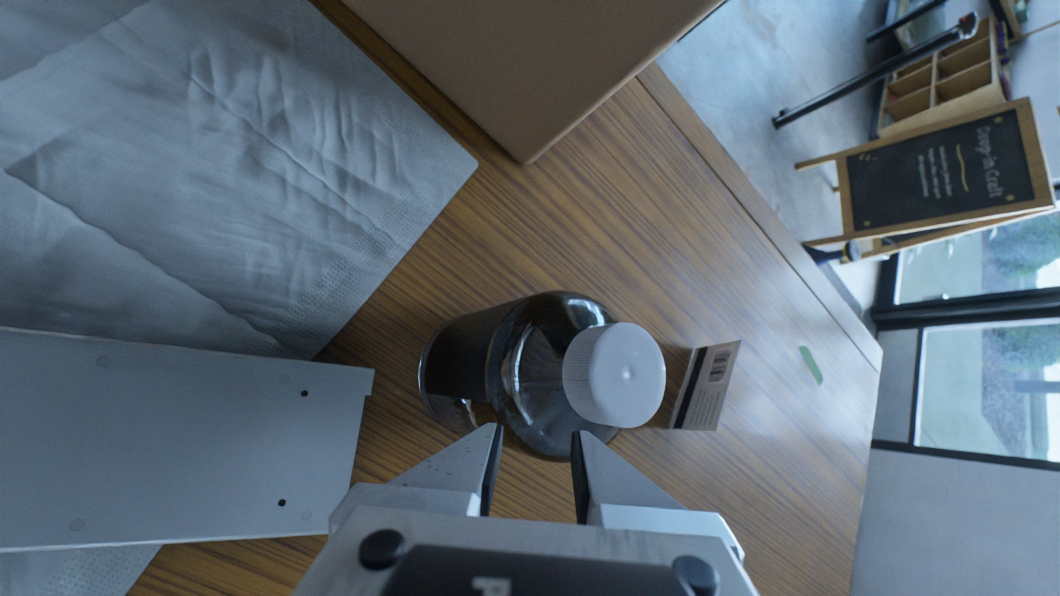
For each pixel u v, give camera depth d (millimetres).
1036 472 1710
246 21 241
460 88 290
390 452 248
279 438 194
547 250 329
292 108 247
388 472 245
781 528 431
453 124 303
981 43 2908
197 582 195
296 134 246
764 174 2311
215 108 227
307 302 235
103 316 191
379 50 282
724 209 463
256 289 223
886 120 3196
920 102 3111
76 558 175
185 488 174
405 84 288
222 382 186
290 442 196
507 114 291
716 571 57
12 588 164
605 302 352
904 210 2091
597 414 152
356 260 253
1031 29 3081
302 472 196
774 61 2587
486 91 282
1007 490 1743
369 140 268
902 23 3352
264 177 234
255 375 193
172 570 191
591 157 369
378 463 243
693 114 460
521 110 282
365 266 255
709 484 385
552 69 246
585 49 226
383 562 53
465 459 100
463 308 285
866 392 576
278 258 232
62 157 191
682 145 441
